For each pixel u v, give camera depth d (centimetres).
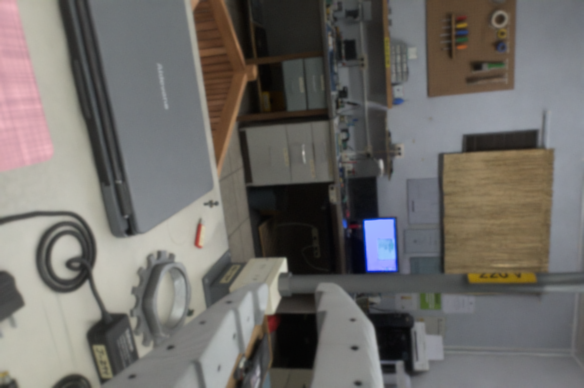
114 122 43.4
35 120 36.7
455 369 354.3
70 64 41.5
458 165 329.2
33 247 36.0
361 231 364.4
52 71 39.1
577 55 298.4
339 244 312.2
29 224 35.7
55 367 37.7
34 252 36.1
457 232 343.4
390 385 337.8
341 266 316.7
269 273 71.8
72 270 39.8
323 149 291.9
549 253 339.3
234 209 288.1
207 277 69.4
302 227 365.3
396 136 337.2
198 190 61.7
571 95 305.9
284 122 315.1
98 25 41.4
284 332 372.0
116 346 42.1
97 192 44.4
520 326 360.5
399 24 314.7
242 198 305.5
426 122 330.0
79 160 42.0
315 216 360.3
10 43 34.6
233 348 10.3
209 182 65.7
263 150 300.3
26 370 34.7
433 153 335.4
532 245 333.9
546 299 349.9
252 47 339.6
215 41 169.0
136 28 47.9
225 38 166.5
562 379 330.7
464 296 362.6
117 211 45.0
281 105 339.4
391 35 317.8
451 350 378.8
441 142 331.9
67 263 39.0
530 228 330.4
